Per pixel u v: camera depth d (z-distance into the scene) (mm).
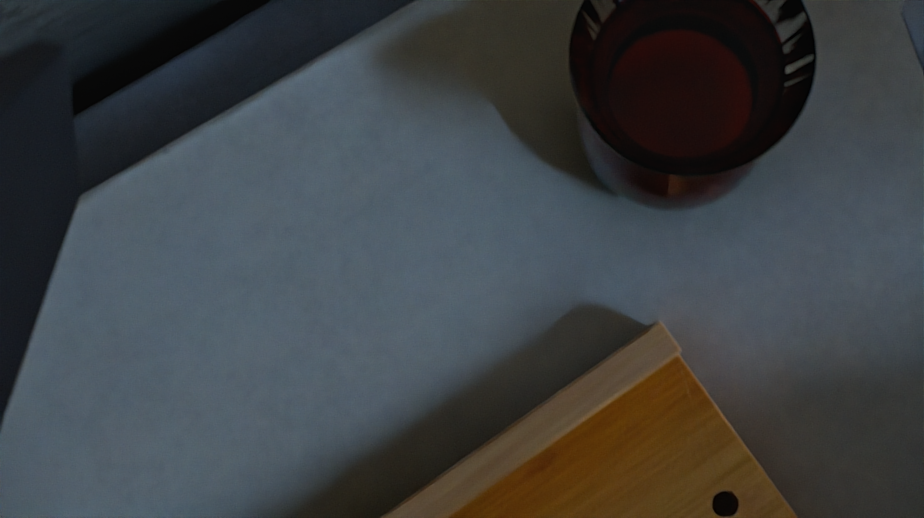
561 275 468
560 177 472
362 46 485
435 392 467
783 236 463
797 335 458
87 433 477
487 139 476
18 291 69
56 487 476
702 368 460
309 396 471
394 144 479
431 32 483
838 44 469
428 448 465
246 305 477
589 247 468
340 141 481
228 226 481
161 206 484
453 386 467
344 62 485
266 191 482
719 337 461
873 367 455
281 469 469
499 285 470
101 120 557
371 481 466
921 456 450
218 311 478
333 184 480
